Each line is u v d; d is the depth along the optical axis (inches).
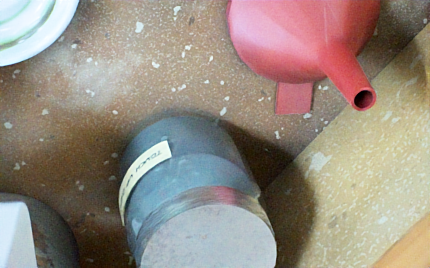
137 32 22.59
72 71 22.75
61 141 23.58
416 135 22.09
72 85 22.92
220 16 22.80
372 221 21.66
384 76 24.13
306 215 23.52
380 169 22.39
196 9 22.60
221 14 22.79
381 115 23.40
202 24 22.81
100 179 24.31
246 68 23.60
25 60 22.39
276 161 25.07
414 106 22.67
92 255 25.37
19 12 21.42
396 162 22.11
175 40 22.88
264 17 21.85
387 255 7.30
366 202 22.15
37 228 23.32
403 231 20.78
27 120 23.14
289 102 24.15
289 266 22.98
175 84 23.44
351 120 24.18
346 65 20.04
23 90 22.74
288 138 24.80
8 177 23.78
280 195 24.73
